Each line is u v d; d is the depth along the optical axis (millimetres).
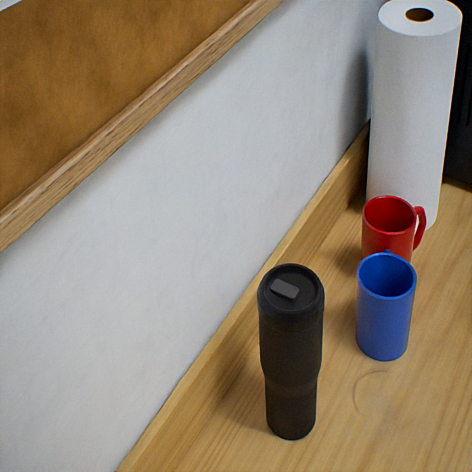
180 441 852
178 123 727
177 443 846
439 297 1041
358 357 968
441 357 960
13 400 603
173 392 833
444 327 998
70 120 566
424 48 990
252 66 838
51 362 635
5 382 589
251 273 969
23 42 506
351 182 1195
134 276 719
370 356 963
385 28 1012
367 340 953
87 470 725
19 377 603
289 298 797
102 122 600
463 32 1103
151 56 639
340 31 1052
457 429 877
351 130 1194
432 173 1098
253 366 967
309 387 837
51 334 626
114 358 722
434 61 1000
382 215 1070
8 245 527
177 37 668
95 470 739
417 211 1048
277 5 814
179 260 791
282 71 912
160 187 724
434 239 1135
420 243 1130
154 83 651
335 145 1143
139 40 619
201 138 773
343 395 923
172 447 837
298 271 827
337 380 941
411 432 877
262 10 785
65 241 614
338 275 1087
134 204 691
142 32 620
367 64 1189
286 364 806
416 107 1034
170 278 783
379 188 1130
